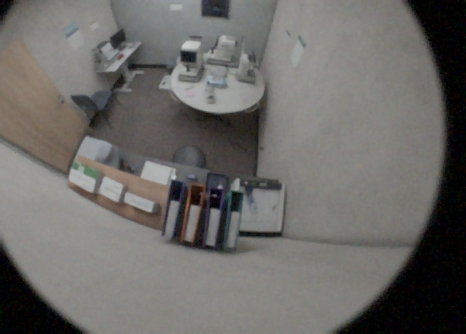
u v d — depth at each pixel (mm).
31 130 983
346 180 453
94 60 2031
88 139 1008
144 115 2513
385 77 275
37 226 98
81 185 559
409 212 137
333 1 480
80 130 1923
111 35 2215
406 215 143
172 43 2635
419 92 149
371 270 95
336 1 455
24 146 887
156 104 2643
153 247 286
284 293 114
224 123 2432
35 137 1051
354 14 359
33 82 904
